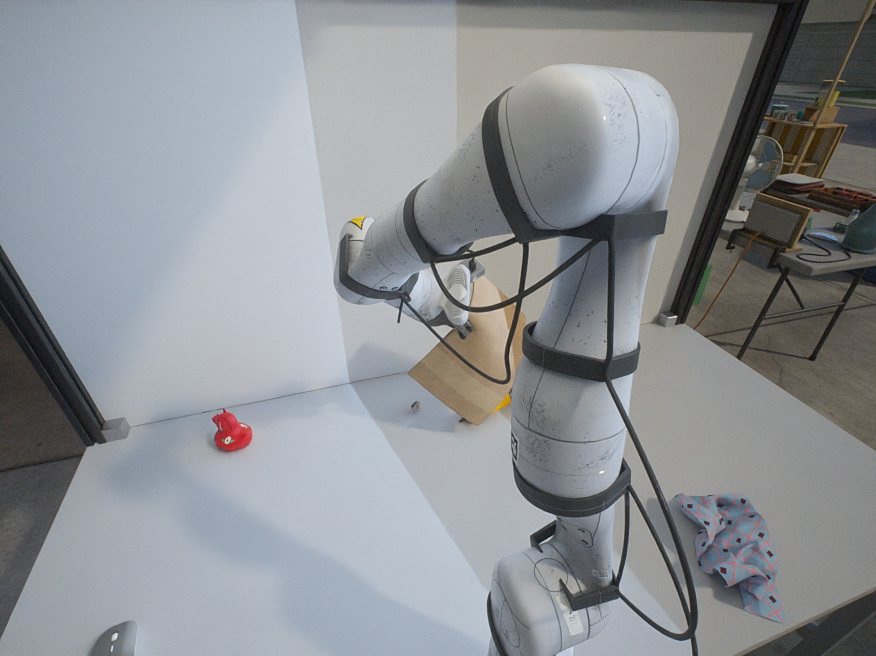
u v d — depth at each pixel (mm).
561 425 309
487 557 759
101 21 641
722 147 1125
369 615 681
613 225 247
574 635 398
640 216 260
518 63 857
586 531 369
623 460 360
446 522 815
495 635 462
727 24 951
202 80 715
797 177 3893
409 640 652
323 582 722
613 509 360
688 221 1226
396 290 509
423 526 808
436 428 1015
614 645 648
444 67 819
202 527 804
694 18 920
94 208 762
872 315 2901
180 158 763
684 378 1174
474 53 822
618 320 301
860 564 752
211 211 824
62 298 823
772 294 2055
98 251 800
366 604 694
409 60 794
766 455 953
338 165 852
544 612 391
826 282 3308
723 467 925
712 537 740
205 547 772
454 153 296
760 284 3274
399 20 756
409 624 670
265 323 982
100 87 679
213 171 789
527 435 332
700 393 1123
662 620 677
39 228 752
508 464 929
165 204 793
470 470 915
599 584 398
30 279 789
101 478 893
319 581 724
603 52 898
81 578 726
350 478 896
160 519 817
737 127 1096
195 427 1014
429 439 987
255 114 763
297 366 1071
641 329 1377
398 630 663
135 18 650
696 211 1215
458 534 795
